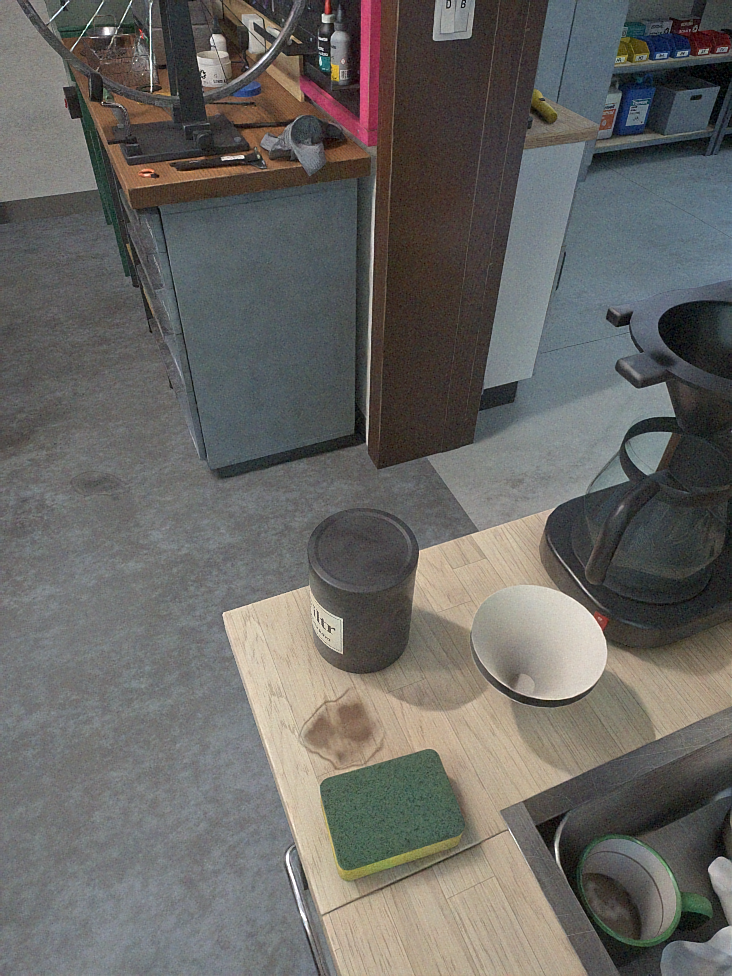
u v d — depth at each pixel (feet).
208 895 4.171
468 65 4.552
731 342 1.796
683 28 12.391
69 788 4.607
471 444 7.164
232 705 5.050
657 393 7.849
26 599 5.684
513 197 5.364
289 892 4.190
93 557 6.011
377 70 4.602
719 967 1.771
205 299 5.356
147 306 8.277
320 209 5.233
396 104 4.538
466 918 1.576
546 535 2.237
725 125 12.990
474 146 4.952
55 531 6.216
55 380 7.825
